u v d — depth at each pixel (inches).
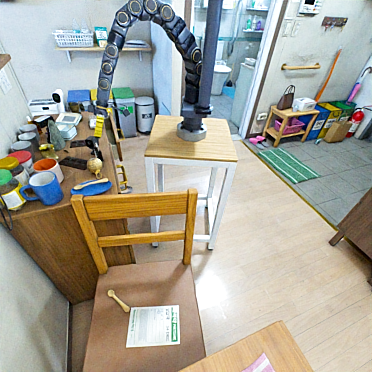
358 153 105.74
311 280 54.88
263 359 19.45
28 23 74.71
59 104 44.36
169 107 86.18
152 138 42.32
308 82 101.44
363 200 52.33
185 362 27.72
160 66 86.65
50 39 79.53
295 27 80.96
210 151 40.02
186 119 40.92
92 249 31.33
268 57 84.97
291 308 49.48
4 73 37.64
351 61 102.86
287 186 82.93
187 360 27.89
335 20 85.02
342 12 84.48
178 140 42.36
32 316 30.16
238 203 74.25
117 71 94.52
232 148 41.34
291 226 67.95
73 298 45.23
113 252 39.80
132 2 26.96
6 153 32.53
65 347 39.21
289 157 98.27
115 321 30.69
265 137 112.38
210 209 64.07
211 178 62.29
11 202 25.87
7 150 33.04
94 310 31.58
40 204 28.18
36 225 29.13
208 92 34.19
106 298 32.91
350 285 54.52
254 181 83.99
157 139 42.15
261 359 19.44
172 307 32.38
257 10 150.61
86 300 47.88
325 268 57.66
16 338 25.56
